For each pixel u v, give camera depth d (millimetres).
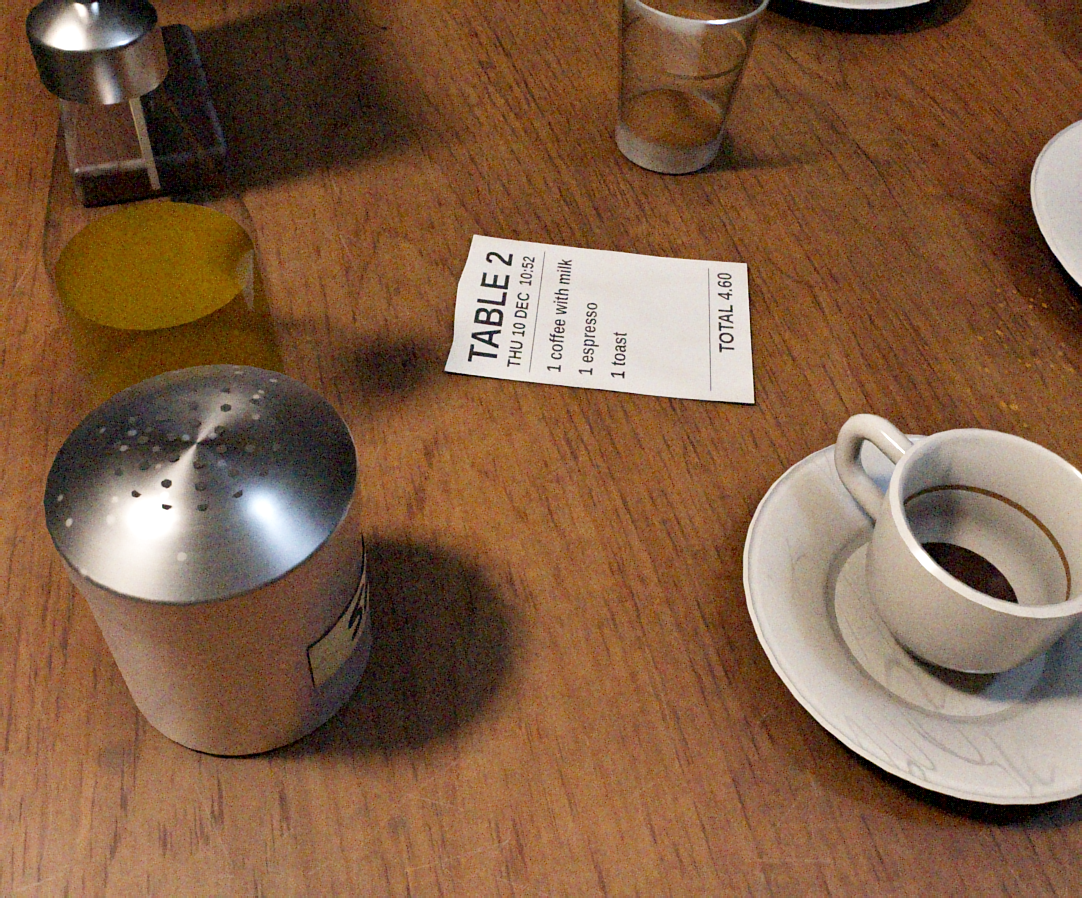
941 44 564
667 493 363
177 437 248
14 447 355
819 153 494
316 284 415
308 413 262
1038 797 285
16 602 319
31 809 282
